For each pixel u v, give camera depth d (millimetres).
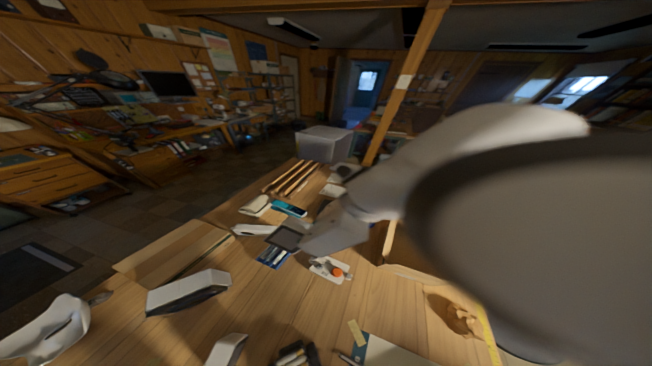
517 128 109
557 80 3146
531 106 107
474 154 67
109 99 1537
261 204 625
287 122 4165
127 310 367
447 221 53
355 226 180
